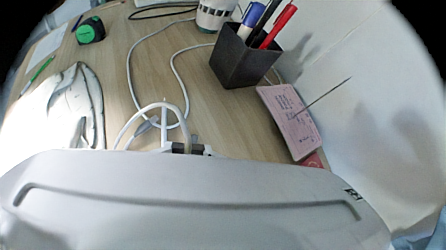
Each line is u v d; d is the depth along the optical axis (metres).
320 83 0.252
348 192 0.068
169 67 0.222
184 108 0.217
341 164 0.288
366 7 0.065
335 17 0.133
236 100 0.248
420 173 0.114
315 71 0.246
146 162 0.060
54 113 0.136
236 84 0.236
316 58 0.226
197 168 0.063
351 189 0.072
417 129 0.103
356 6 0.080
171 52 0.229
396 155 0.160
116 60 0.192
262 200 0.051
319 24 0.170
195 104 0.224
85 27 0.124
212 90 0.238
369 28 0.093
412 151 0.124
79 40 0.147
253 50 0.161
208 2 0.178
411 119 0.109
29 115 0.102
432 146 0.078
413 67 0.061
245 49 0.161
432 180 0.086
